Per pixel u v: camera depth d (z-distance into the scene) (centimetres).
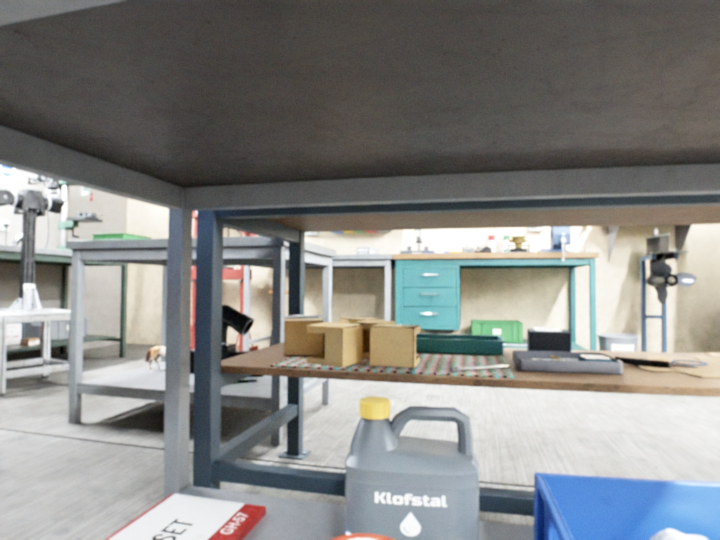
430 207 104.3
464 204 102.6
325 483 107.2
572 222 150.0
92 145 72.6
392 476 63.8
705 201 91.4
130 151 76.0
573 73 47.1
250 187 100.4
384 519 63.6
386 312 363.3
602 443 188.6
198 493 100.3
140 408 238.6
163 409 237.5
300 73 47.9
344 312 446.0
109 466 161.2
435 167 85.9
